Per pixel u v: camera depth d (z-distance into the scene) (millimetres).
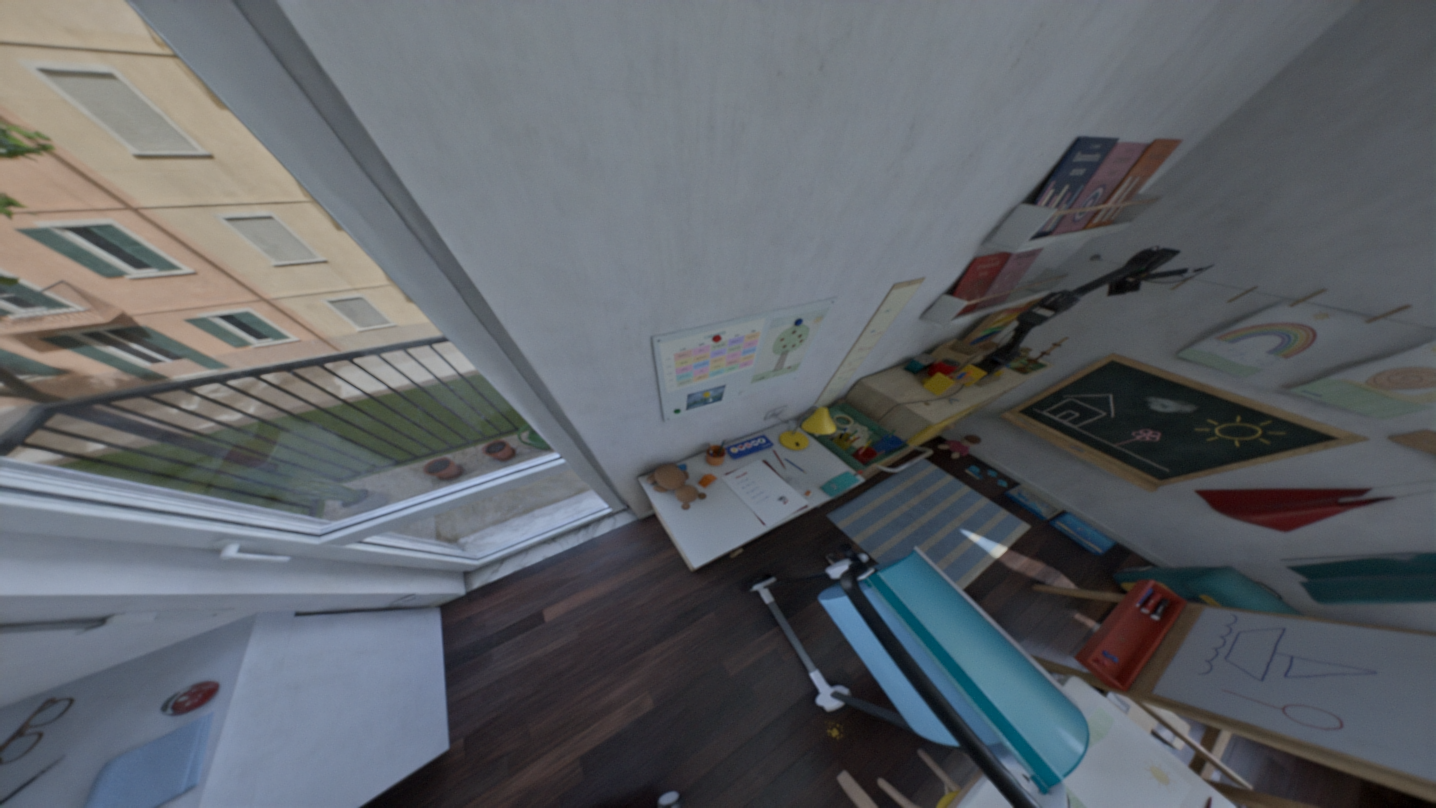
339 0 227
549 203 383
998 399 1896
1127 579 1538
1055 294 1025
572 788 1046
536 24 273
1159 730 1176
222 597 717
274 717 753
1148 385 1373
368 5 234
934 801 1046
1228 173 1019
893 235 725
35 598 510
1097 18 506
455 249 379
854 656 1331
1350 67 826
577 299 503
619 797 1035
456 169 324
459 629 1364
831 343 1040
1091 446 1635
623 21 293
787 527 1755
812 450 1350
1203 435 1315
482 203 355
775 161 464
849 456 1304
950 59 455
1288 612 1192
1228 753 1147
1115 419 1511
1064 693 669
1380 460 1043
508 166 339
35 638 576
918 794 1057
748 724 1170
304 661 864
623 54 310
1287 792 1082
